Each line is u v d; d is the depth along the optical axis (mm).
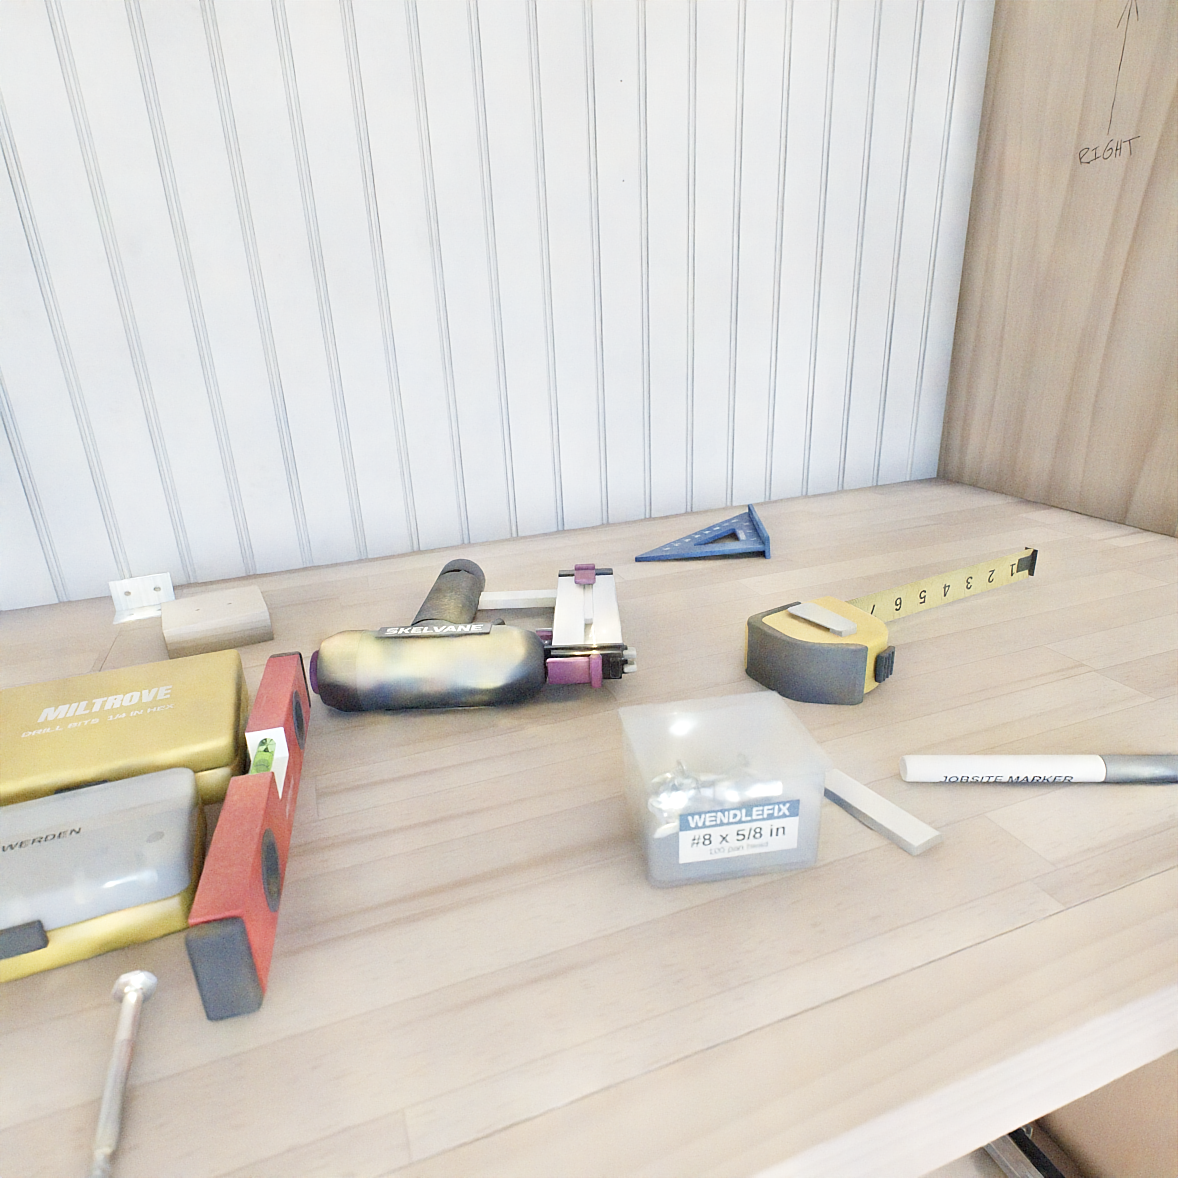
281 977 286
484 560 734
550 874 331
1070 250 762
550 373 760
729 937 295
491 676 445
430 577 695
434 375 721
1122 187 706
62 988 285
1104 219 726
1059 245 772
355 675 444
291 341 670
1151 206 686
